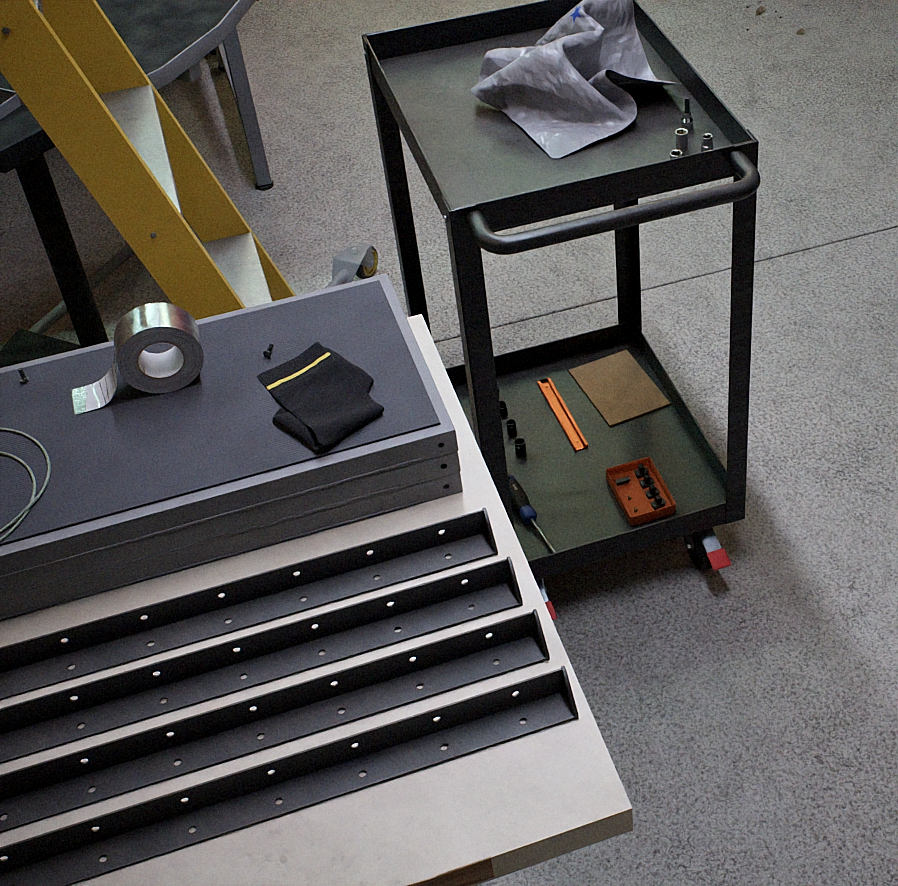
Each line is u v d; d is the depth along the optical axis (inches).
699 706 88.78
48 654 53.94
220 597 55.39
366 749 50.23
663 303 120.00
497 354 115.46
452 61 86.07
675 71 83.83
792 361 113.81
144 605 56.13
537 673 53.10
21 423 58.98
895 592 95.36
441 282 123.08
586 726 51.25
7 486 56.17
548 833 48.02
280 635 53.59
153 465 56.86
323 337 62.78
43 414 59.37
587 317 118.83
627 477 95.96
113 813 47.49
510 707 51.73
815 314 118.32
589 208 73.73
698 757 85.96
